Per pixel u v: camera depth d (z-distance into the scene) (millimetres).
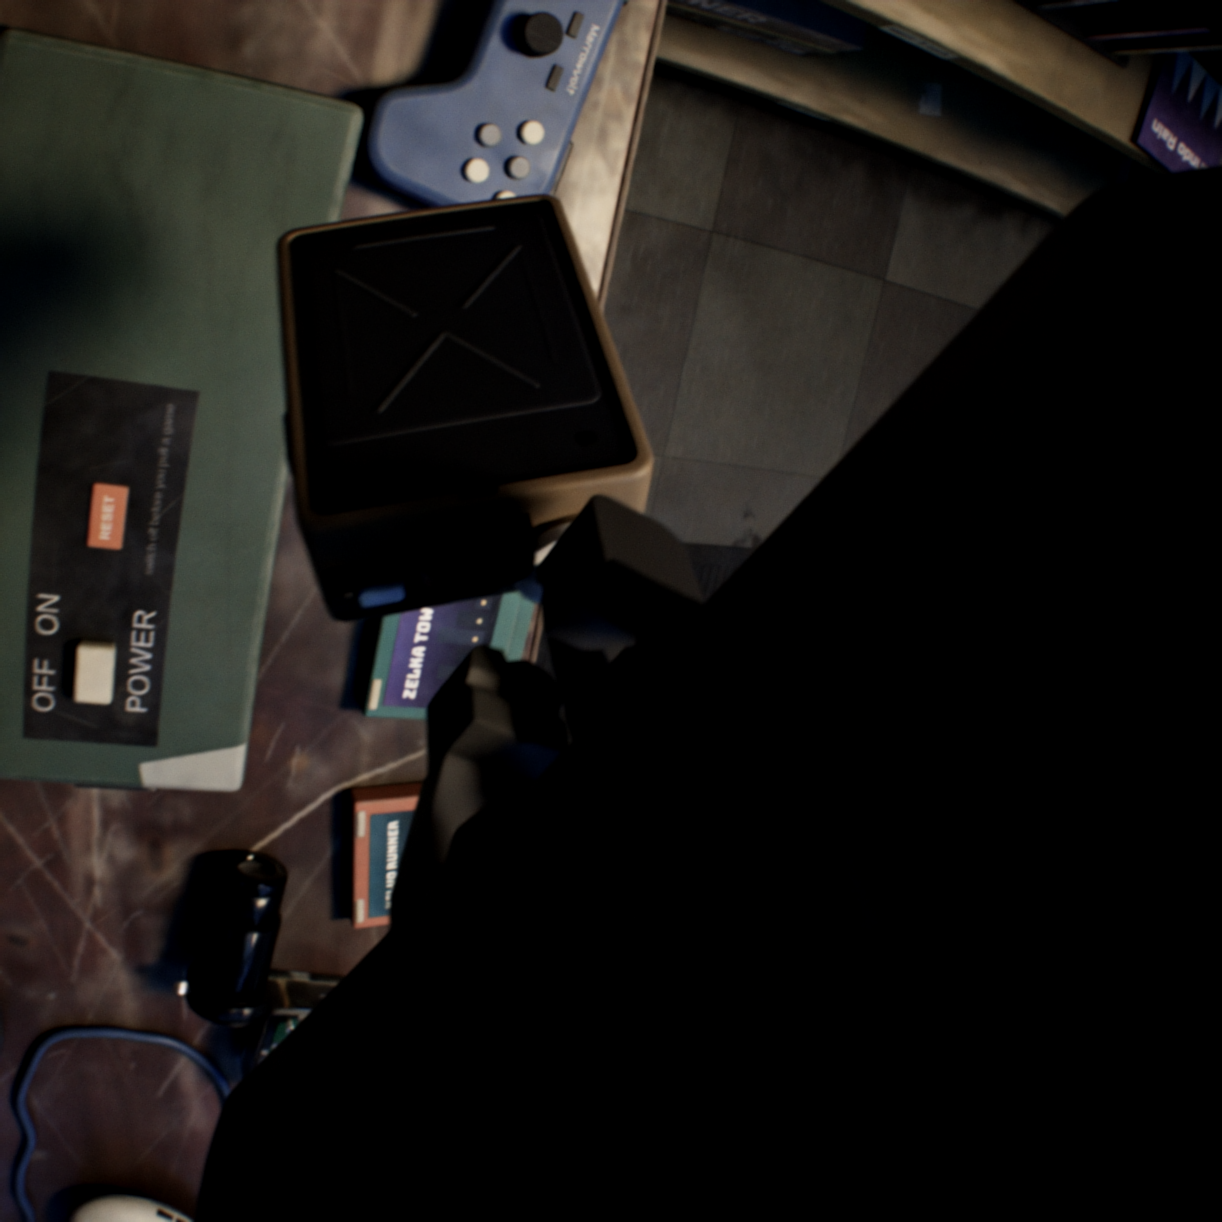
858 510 74
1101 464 56
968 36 684
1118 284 59
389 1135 84
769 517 1418
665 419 1284
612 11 326
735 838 73
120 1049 448
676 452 1311
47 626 298
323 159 278
